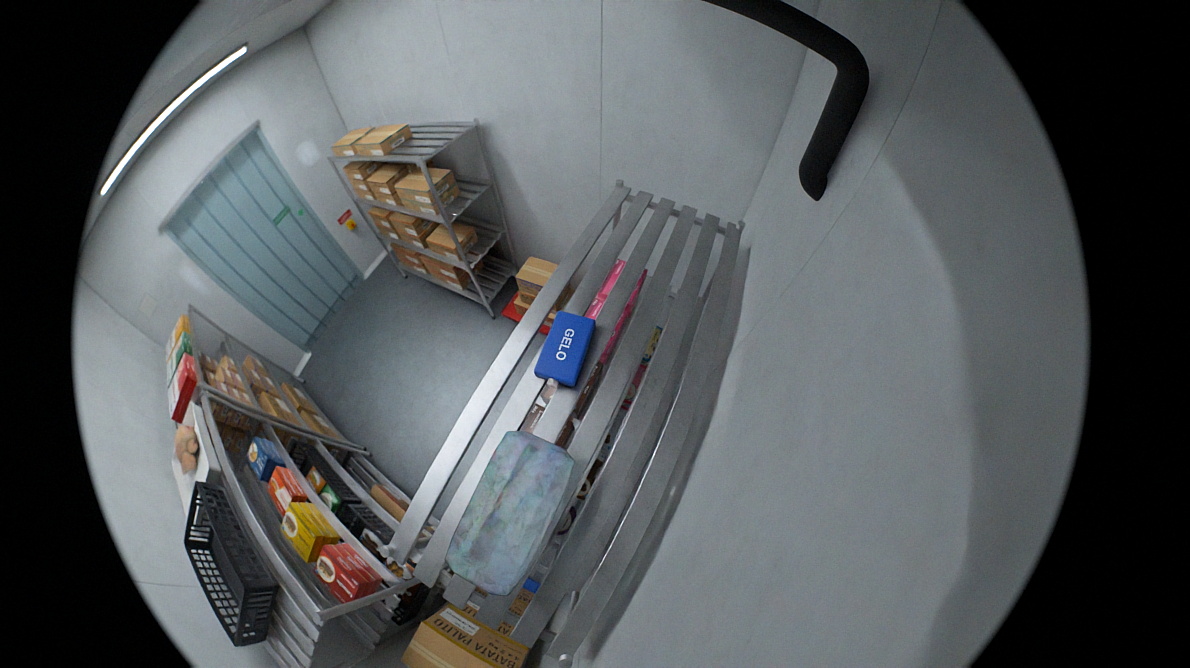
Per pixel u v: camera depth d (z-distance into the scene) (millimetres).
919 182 129
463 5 733
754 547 230
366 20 789
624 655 304
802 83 541
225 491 425
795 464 242
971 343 74
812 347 303
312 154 1569
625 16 669
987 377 57
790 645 100
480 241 2003
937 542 52
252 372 1315
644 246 805
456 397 2122
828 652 69
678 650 210
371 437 1961
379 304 2559
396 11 753
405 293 2602
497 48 934
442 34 892
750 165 991
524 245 2245
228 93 566
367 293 2636
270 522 743
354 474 1635
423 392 2141
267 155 1231
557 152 1389
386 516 1174
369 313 2515
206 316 1122
